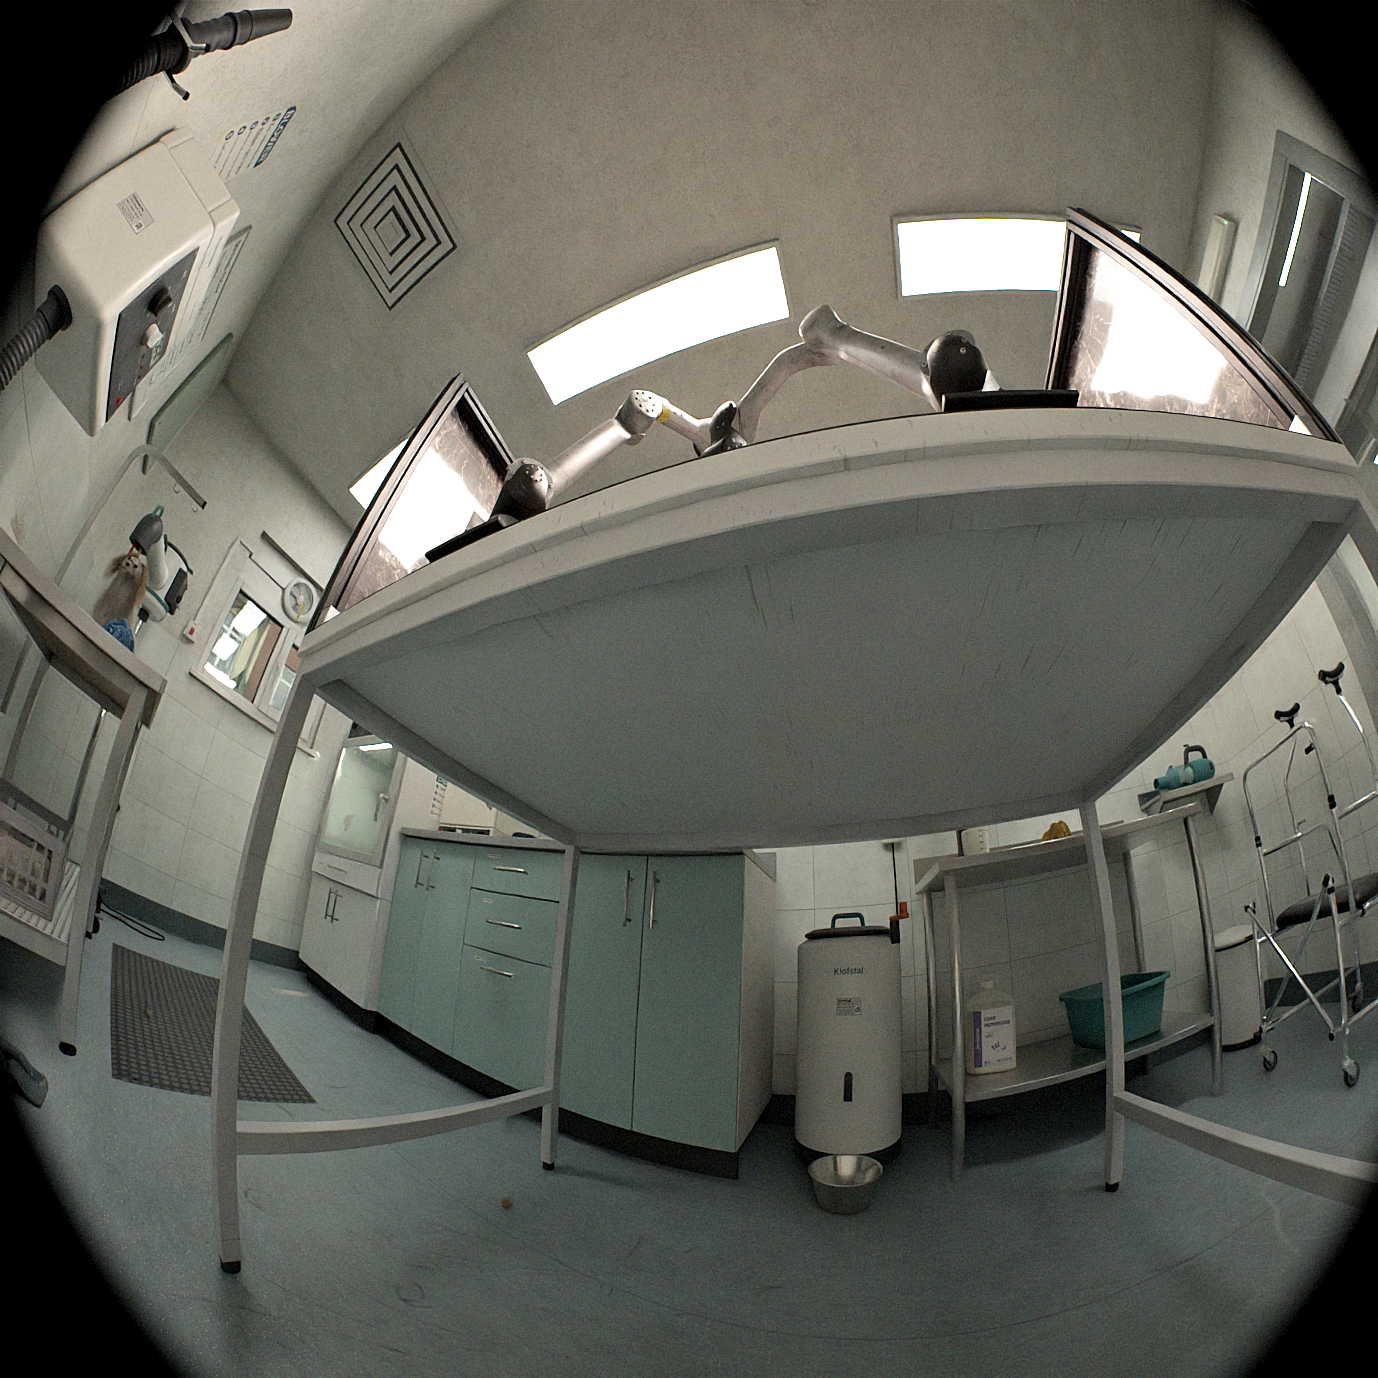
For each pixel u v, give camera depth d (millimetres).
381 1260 320
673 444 2038
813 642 455
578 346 1587
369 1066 1036
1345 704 382
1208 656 392
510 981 1292
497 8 507
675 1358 313
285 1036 889
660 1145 1000
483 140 891
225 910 1298
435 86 679
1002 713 556
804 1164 982
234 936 327
